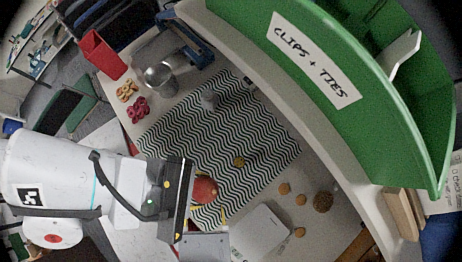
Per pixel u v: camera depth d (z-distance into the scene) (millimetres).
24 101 1382
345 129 120
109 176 165
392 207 113
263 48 138
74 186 125
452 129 58
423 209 96
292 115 138
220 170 528
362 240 473
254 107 560
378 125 84
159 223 188
